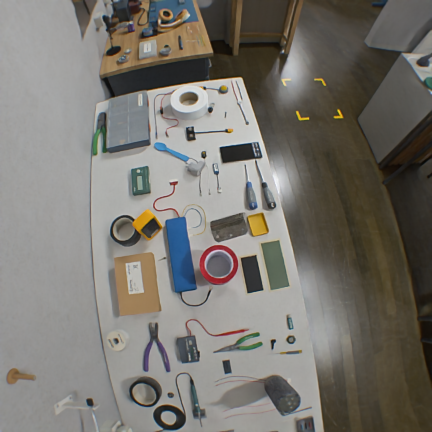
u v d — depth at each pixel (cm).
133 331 78.5
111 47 117.7
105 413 60.5
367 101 202.0
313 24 242.3
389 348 139.0
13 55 42.9
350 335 143.7
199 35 119.0
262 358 75.9
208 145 99.0
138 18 129.1
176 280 81.6
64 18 67.0
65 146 75.3
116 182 94.5
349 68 216.3
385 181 172.1
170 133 100.9
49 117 63.9
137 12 130.2
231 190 93.3
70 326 60.6
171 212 90.8
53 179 66.0
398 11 190.2
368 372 134.7
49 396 40.1
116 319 79.6
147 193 92.7
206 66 125.3
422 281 152.3
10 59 42.0
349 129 190.6
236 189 93.4
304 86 204.1
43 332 47.1
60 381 46.2
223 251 76.5
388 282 153.4
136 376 73.7
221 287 83.1
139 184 91.5
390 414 124.1
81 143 89.3
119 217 85.0
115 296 81.9
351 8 266.0
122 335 73.9
